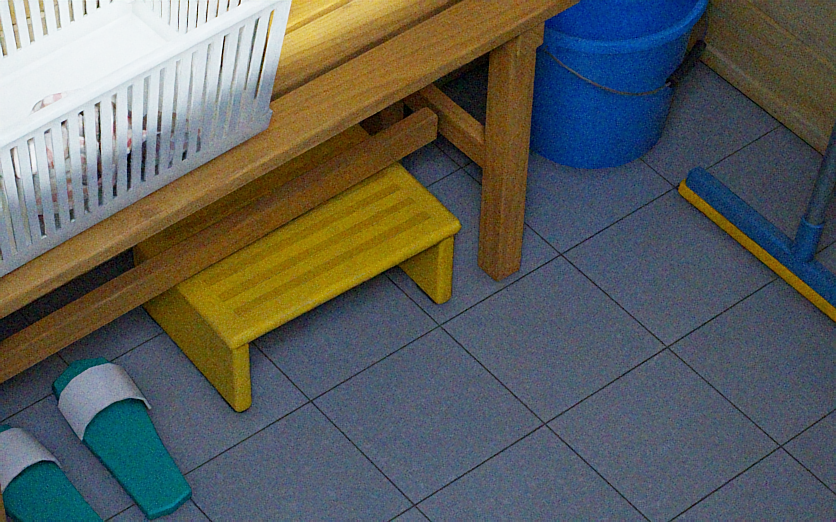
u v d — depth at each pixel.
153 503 2.728
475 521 2.740
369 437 2.823
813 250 2.956
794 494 2.776
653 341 2.938
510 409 2.857
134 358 2.901
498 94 2.785
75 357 2.900
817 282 2.954
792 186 3.132
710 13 3.232
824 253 3.048
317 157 2.942
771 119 3.221
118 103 2.306
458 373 2.895
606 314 2.967
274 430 2.827
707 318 2.966
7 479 2.706
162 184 2.462
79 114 2.461
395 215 2.875
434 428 2.835
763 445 2.827
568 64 2.992
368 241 2.843
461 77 3.266
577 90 3.026
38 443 2.758
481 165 2.910
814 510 2.760
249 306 2.766
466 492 2.769
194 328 2.826
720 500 2.768
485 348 2.924
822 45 3.068
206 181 2.480
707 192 3.060
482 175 3.134
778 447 2.825
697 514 2.753
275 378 2.883
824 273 2.953
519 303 2.977
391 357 2.911
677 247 3.050
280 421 2.837
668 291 2.997
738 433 2.839
